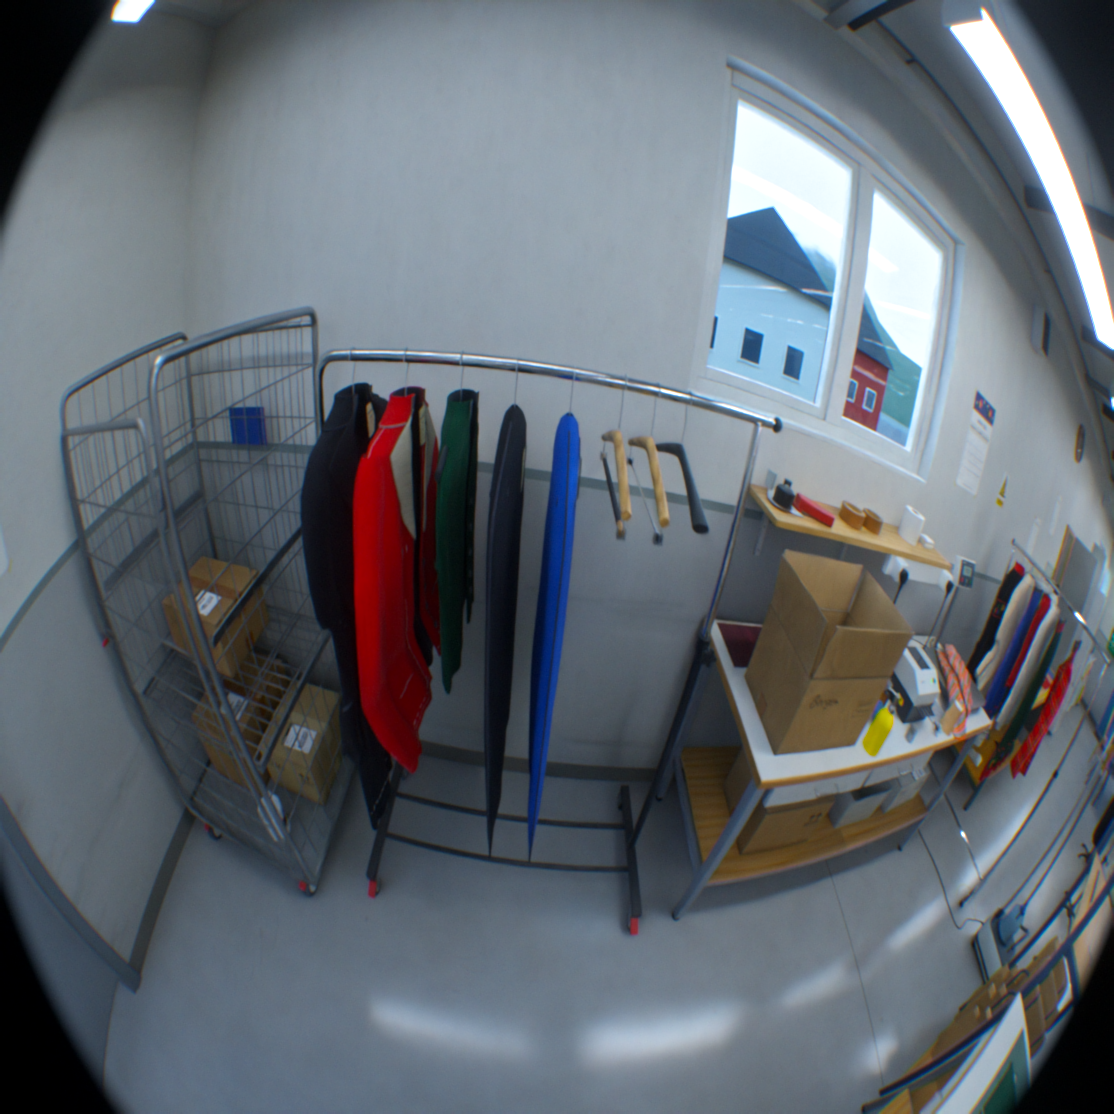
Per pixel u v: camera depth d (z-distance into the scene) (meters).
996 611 1.342
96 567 0.682
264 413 1.230
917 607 1.607
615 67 0.834
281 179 0.894
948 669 1.280
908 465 1.384
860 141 0.836
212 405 1.192
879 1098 0.485
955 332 1.049
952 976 0.788
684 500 1.390
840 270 1.125
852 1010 0.944
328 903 1.225
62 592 0.487
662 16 0.740
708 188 0.982
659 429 1.294
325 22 0.655
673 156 0.948
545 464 1.342
